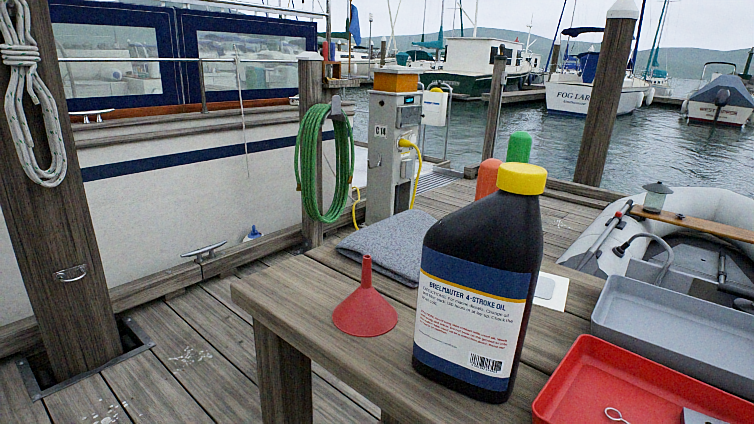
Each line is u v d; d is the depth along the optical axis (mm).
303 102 2136
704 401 369
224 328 1763
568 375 409
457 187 3886
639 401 383
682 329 494
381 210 2755
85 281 1390
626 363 413
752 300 1337
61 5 1694
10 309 1741
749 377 377
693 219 2274
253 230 2540
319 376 1532
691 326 500
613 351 420
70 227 1312
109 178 1930
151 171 2077
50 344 1403
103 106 1929
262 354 576
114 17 1862
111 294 1745
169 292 1930
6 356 1514
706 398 368
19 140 1082
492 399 375
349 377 428
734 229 2151
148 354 1584
